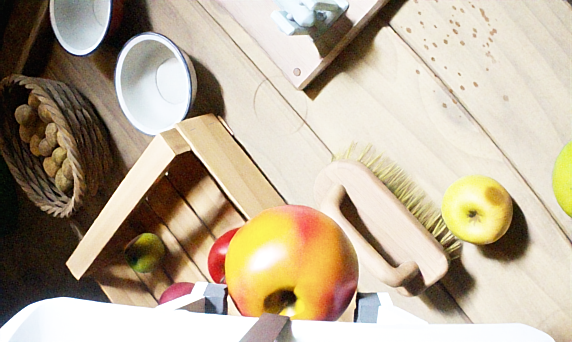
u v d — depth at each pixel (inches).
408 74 17.27
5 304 113.96
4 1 75.29
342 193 17.09
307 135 20.10
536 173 15.76
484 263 17.60
